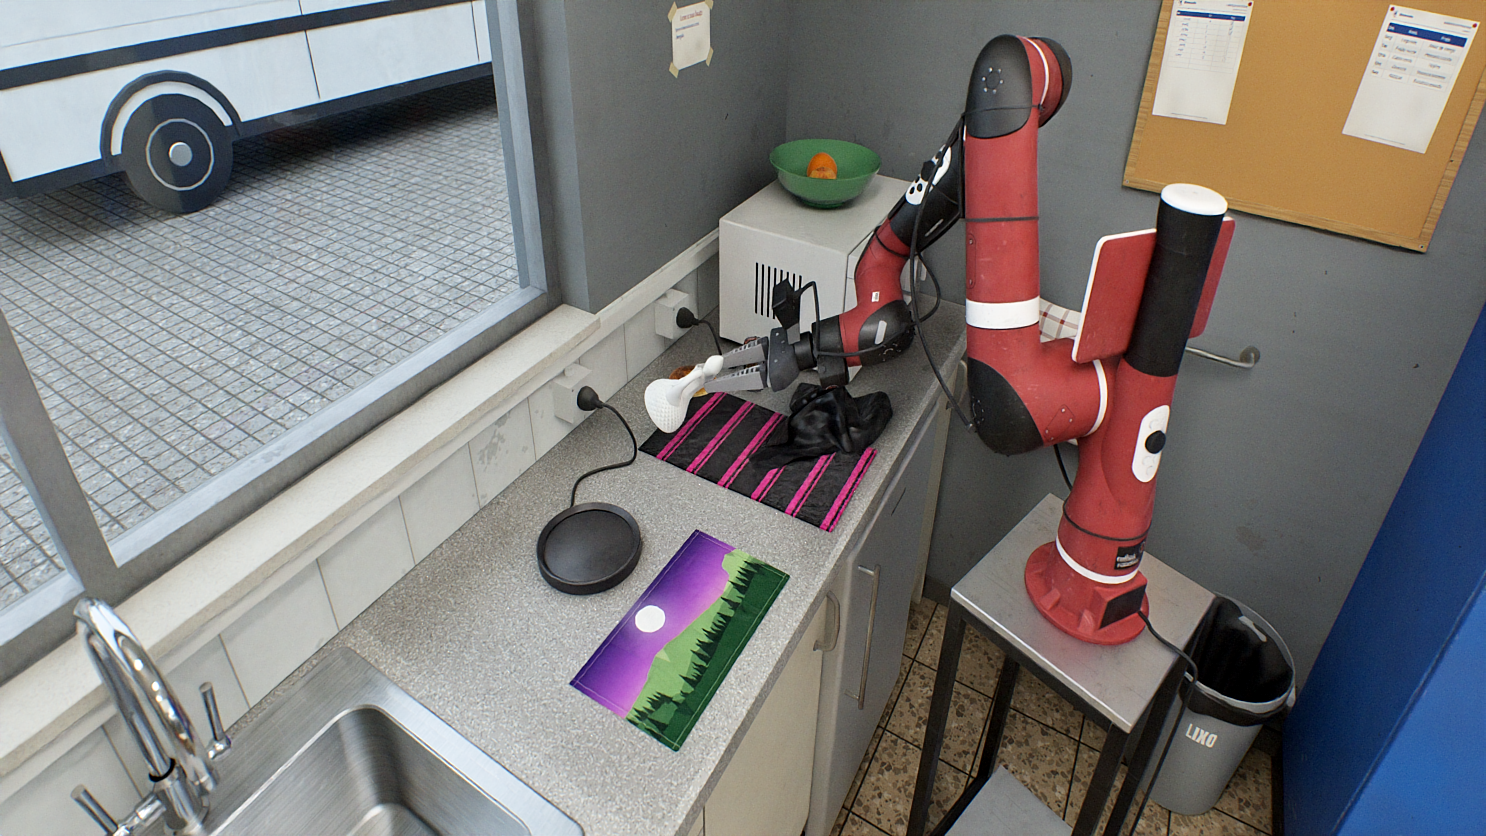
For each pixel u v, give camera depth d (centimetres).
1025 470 215.9
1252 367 174.2
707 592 125.3
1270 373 172.6
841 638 150.5
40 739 81.8
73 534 89.5
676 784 99.8
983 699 221.7
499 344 146.6
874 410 159.2
